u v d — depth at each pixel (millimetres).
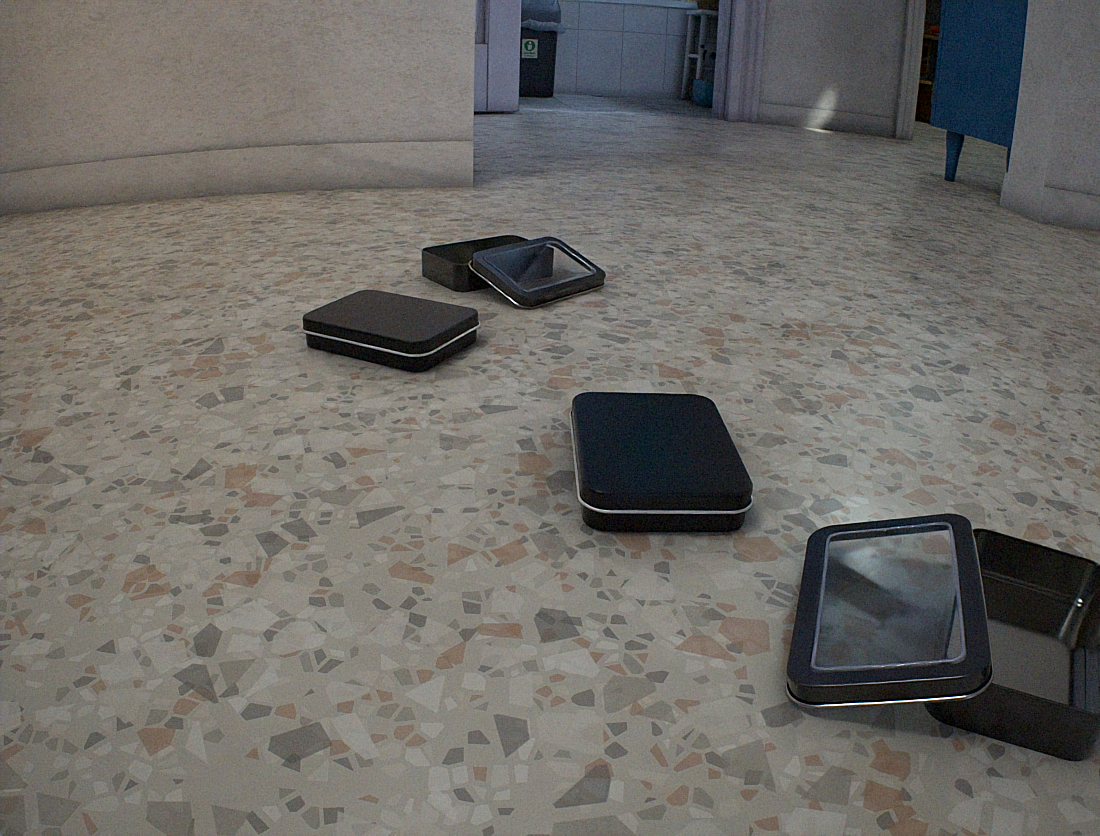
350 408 483
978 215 1251
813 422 485
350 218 962
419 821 226
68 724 244
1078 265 979
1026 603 320
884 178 1541
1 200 1074
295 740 252
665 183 1258
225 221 957
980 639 253
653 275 763
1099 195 1269
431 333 537
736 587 337
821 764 248
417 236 879
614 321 639
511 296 657
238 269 757
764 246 898
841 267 834
